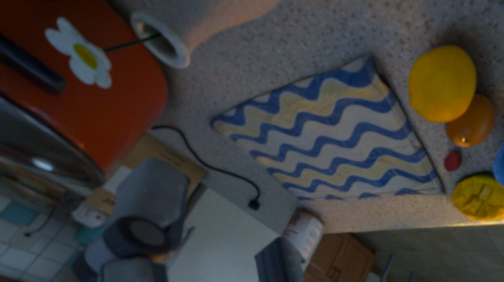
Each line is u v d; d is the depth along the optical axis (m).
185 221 1.604
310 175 0.564
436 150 0.406
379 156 0.451
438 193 0.485
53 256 1.746
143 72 0.400
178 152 0.671
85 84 0.348
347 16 0.290
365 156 0.462
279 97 0.412
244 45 0.359
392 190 0.515
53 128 0.333
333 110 0.399
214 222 1.707
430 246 2.734
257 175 0.643
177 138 0.616
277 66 0.371
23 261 1.664
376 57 0.317
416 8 0.265
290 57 0.353
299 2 0.293
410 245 2.856
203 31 0.196
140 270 0.066
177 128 0.581
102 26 0.351
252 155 0.566
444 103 0.264
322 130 0.442
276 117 0.450
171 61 0.195
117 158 0.428
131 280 0.065
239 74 0.403
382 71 0.328
